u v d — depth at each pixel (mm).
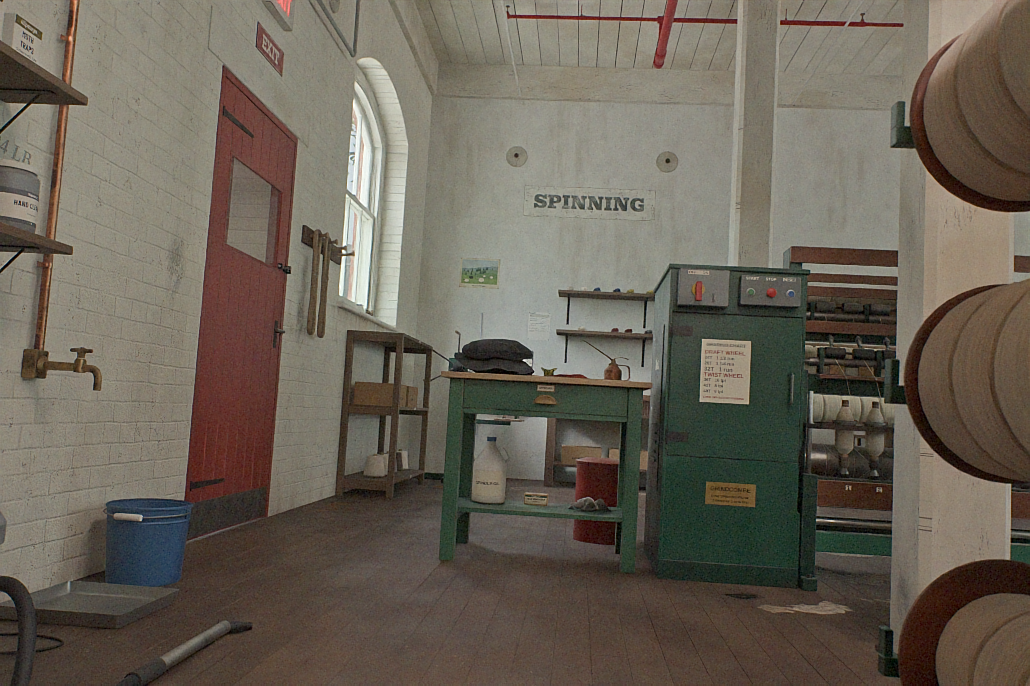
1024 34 850
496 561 3580
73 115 2644
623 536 3493
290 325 4713
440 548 3542
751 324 3452
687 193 8229
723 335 3456
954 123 1025
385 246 7452
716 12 7082
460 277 8316
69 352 2687
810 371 4150
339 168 5481
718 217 8188
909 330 2400
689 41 7650
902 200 2505
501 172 8378
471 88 8400
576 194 8287
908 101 2498
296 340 4826
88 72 2710
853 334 3756
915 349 1089
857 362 3632
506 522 4862
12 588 1690
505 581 3168
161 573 2760
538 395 3575
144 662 1979
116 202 2910
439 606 2708
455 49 8112
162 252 3245
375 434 6845
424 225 8389
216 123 3653
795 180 8164
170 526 2777
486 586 3059
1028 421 827
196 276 3540
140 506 2956
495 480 3794
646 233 8225
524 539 4247
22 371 2455
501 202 8353
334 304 5527
